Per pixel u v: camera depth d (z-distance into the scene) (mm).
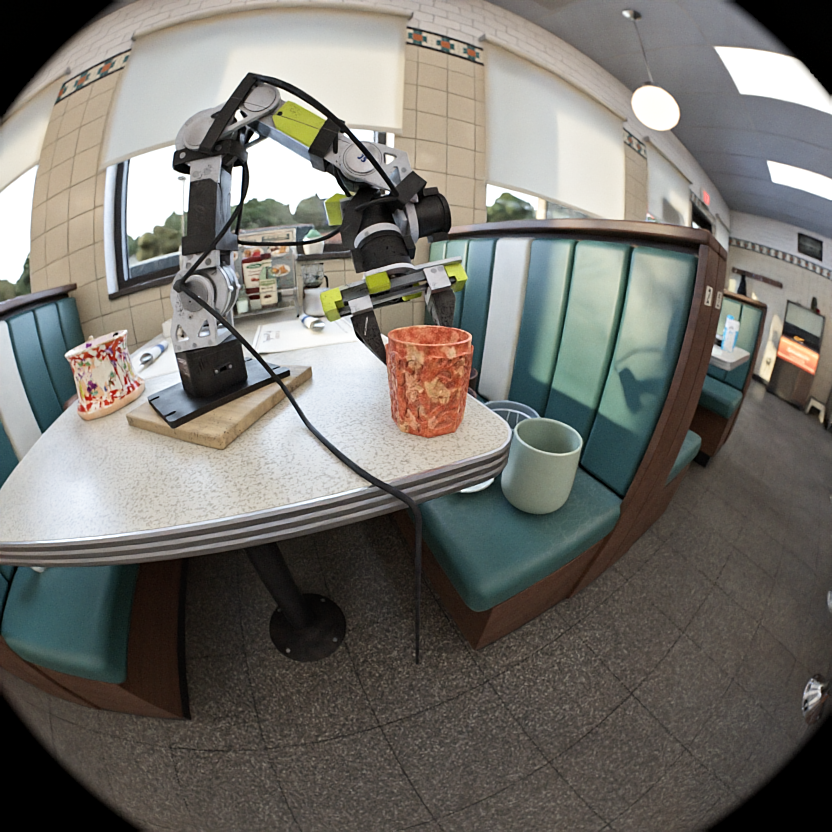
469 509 600
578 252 613
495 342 954
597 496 617
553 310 721
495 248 887
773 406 2208
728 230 2699
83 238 580
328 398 377
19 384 340
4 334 257
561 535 528
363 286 318
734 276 3058
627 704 444
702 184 2056
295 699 515
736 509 1015
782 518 848
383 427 317
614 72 1053
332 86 758
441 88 928
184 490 210
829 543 523
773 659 297
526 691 556
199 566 841
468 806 267
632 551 945
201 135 189
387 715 509
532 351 814
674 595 727
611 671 555
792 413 2042
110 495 184
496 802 269
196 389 310
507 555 494
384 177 255
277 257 976
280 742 389
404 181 283
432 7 624
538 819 196
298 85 703
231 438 278
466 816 238
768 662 303
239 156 238
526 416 753
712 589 690
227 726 383
